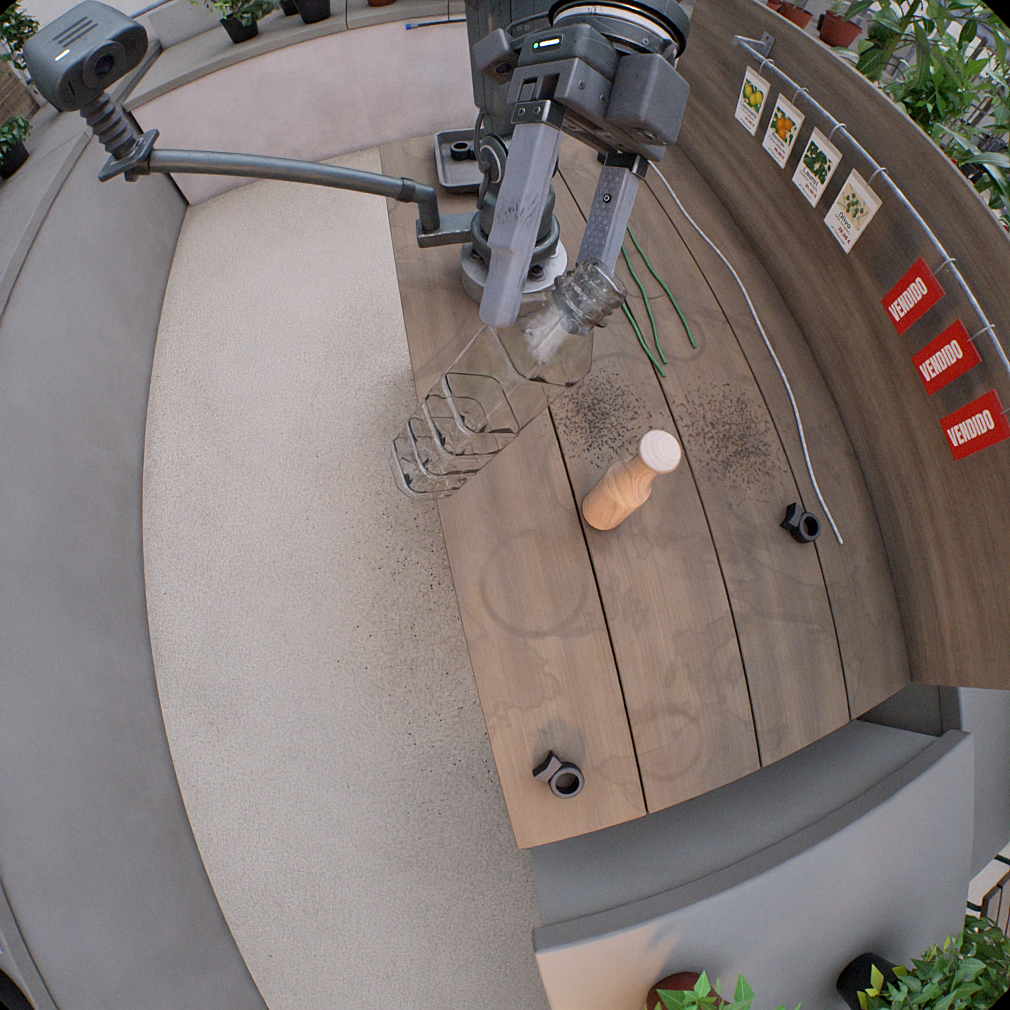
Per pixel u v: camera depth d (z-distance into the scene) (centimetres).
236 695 118.0
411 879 105.4
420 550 129.8
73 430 99.5
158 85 101.8
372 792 112.4
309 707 118.1
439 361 55.2
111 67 15.2
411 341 56.0
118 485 119.8
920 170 27.0
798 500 51.4
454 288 58.2
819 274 49.8
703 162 64.4
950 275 29.4
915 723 54.5
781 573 49.1
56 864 52.1
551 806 42.8
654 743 44.5
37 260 78.7
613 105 13.9
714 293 59.2
